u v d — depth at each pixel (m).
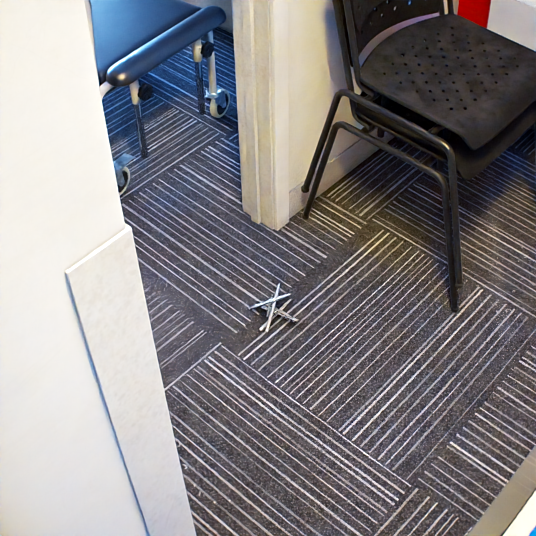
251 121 2.145
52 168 0.443
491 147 1.970
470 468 1.835
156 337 2.124
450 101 1.916
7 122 0.402
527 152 2.625
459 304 2.181
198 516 1.768
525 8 2.222
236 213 2.443
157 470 0.709
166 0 2.506
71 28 0.403
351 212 2.437
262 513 1.772
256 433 1.918
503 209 2.437
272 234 2.379
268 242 2.357
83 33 0.411
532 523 0.814
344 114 2.374
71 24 0.402
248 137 2.195
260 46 1.964
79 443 0.598
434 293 2.211
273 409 1.965
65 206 0.466
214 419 1.947
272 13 1.875
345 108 2.362
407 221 2.407
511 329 2.117
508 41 2.097
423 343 2.094
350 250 2.329
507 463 1.840
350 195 2.489
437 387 1.997
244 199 2.408
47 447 0.569
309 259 2.308
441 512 1.760
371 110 2.043
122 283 0.539
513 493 0.844
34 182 0.438
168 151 2.653
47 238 0.467
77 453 0.603
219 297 2.216
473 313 2.158
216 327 2.144
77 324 0.528
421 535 1.723
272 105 2.073
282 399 1.984
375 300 2.198
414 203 2.460
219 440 1.906
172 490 0.752
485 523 0.821
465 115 1.875
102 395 0.591
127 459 0.659
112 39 2.348
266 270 2.282
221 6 2.881
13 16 0.372
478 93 1.944
